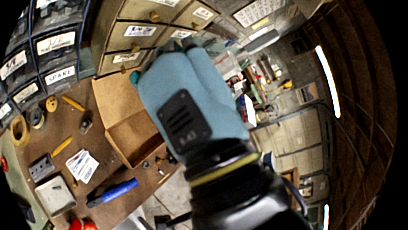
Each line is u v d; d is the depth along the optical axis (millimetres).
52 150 224
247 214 51
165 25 237
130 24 172
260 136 3471
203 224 54
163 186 1308
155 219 106
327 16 617
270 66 2520
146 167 477
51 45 72
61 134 273
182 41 118
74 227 125
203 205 60
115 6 124
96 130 392
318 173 2546
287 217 51
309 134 2556
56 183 188
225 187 61
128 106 420
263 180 60
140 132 528
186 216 91
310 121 2451
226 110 88
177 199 1351
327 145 2258
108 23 149
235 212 52
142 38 236
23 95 57
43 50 62
